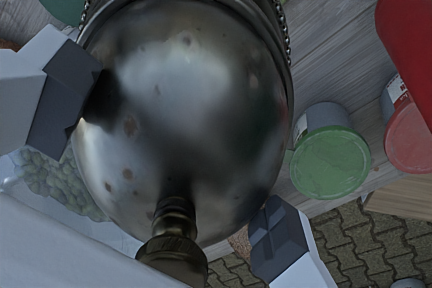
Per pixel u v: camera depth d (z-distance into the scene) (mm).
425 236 1535
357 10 375
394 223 1513
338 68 424
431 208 645
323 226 1610
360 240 1632
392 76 418
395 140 390
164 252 64
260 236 99
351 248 1686
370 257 1708
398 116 367
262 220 100
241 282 2105
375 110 453
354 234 1610
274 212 96
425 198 631
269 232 95
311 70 432
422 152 394
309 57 422
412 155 399
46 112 61
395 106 387
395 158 406
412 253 1631
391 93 404
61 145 66
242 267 1977
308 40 408
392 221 1506
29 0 435
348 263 1774
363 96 443
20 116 58
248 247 523
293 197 593
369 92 438
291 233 88
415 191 624
